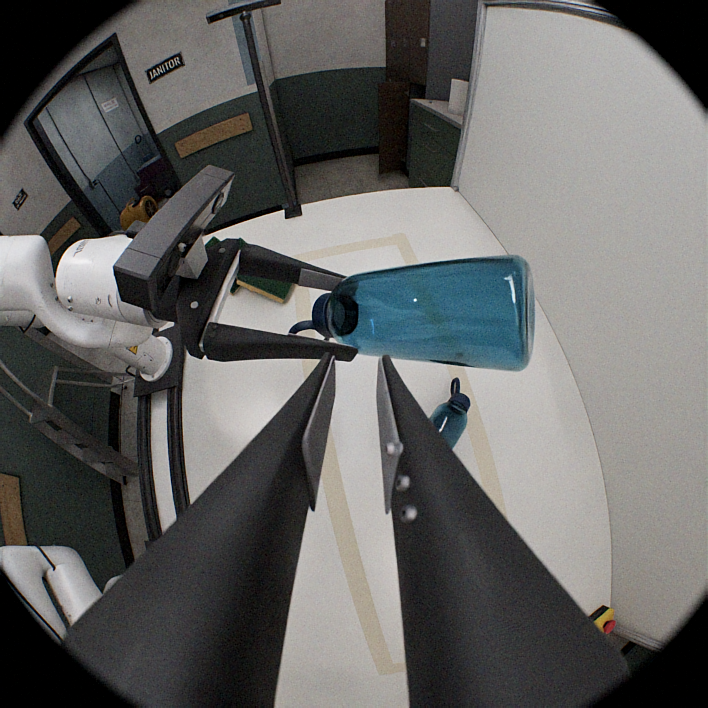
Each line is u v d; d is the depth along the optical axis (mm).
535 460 438
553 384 502
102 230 1255
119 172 1848
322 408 64
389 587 354
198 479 447
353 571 372
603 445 404
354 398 515
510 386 508
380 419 75
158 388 497
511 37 190
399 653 272
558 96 228
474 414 489
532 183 456
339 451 473
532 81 255
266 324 594
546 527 371
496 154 527
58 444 589
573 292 456
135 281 88
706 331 131
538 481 418
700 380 148
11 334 391
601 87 123
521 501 405
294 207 752
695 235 111
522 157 441
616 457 357
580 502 380
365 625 313
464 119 548
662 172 123
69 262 107
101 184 1478
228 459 467
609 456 381
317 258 673
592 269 378
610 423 385
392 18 763
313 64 1258
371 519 417
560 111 252
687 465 155
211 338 153
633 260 265
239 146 1247
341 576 367
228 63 656
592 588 263
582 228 367
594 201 305
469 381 518
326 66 1304
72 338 149
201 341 159
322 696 198
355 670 250
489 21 187
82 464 779
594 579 275
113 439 1122
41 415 454
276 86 1390
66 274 107
